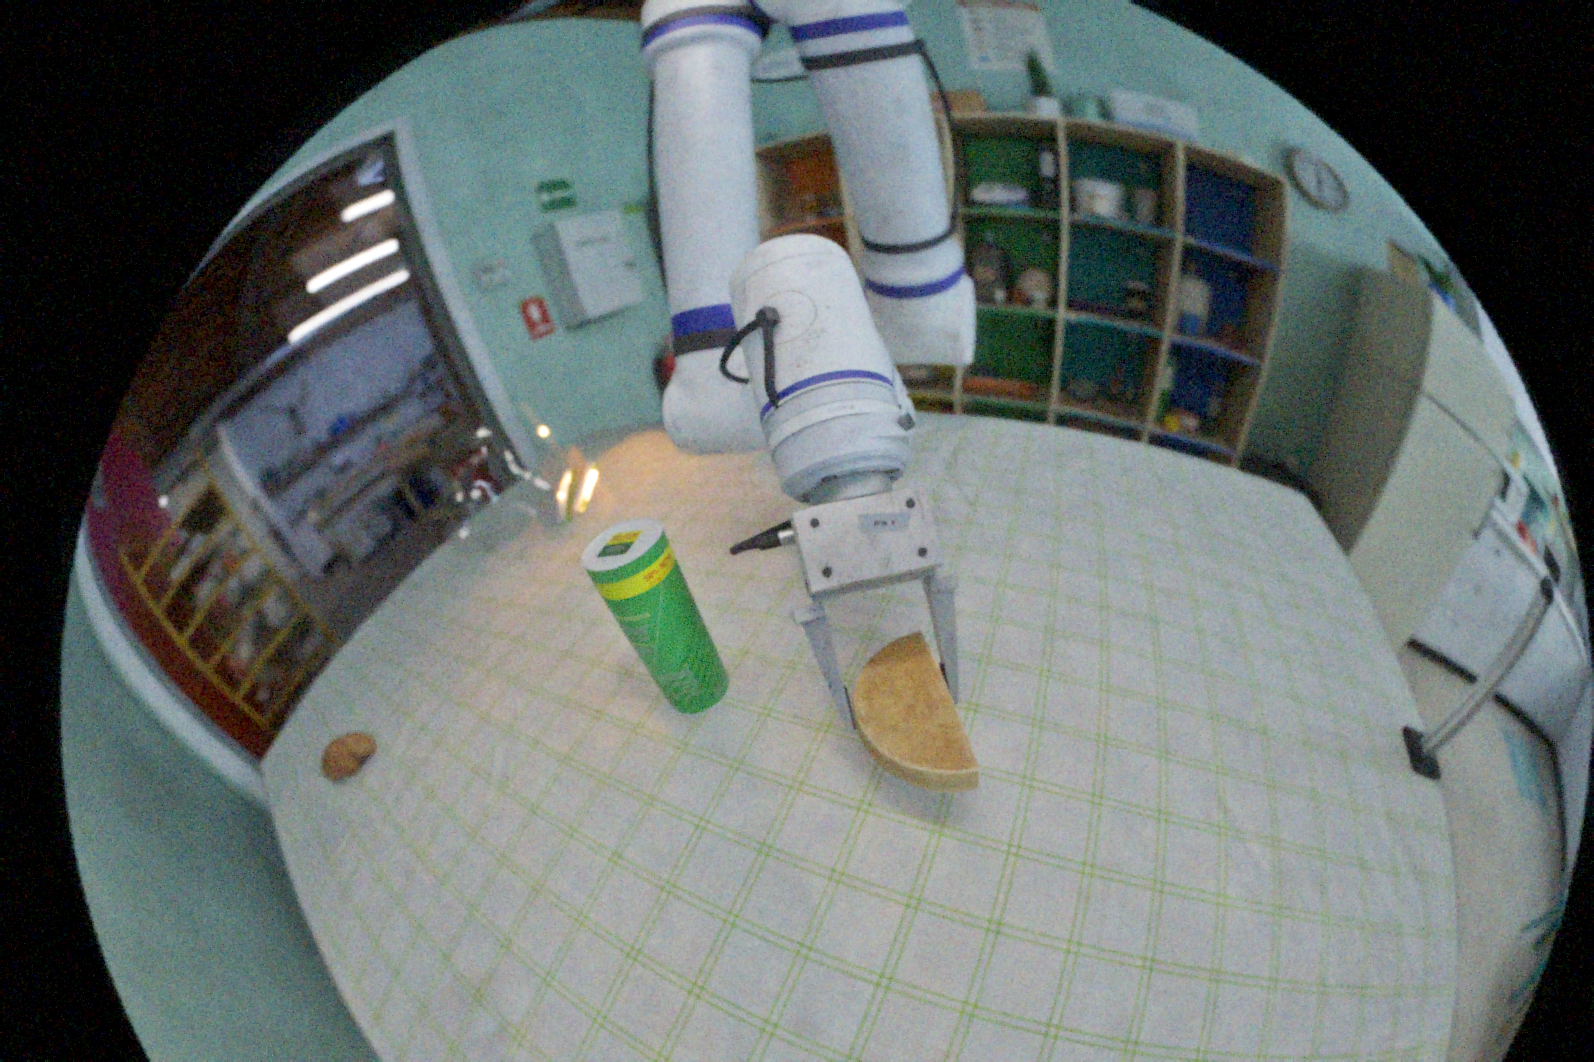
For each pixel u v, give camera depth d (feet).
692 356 1.180
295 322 6.263
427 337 14.466
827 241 0.748
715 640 1.592
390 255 7.533
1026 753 1.161
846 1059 0.788
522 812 1.261
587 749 1.378
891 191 1.139
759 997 0.890
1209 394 4.418
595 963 0.963
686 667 1.236
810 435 0.840
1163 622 1.363
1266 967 0.688
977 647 1.406
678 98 0.567
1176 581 1.478
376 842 1.250
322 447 11.656
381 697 1.799
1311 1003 0.586
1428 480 1.919
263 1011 0.878
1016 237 4.006
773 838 1.122
